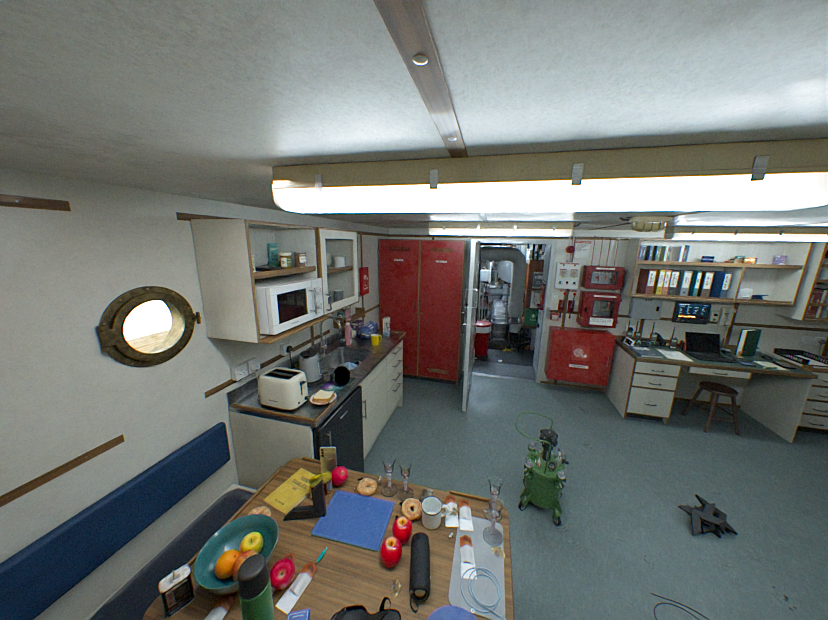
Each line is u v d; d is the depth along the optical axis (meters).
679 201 0.601
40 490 0.998
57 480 1.037
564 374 3.653
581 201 0.643
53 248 0.988
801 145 0.528
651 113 0.442
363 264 3.351
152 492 1.294
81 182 1.043
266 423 1.654
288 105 0.441
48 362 0.995
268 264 1.781
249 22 0.274
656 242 3.318
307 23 0.274
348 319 2.905
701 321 3.347
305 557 1.055
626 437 2.887
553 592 1.582
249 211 1.758
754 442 2.851
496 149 0.624
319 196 0.784
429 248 3.540
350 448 2.002
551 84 0.369
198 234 1.424
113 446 1.186
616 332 3.628
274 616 0.854
